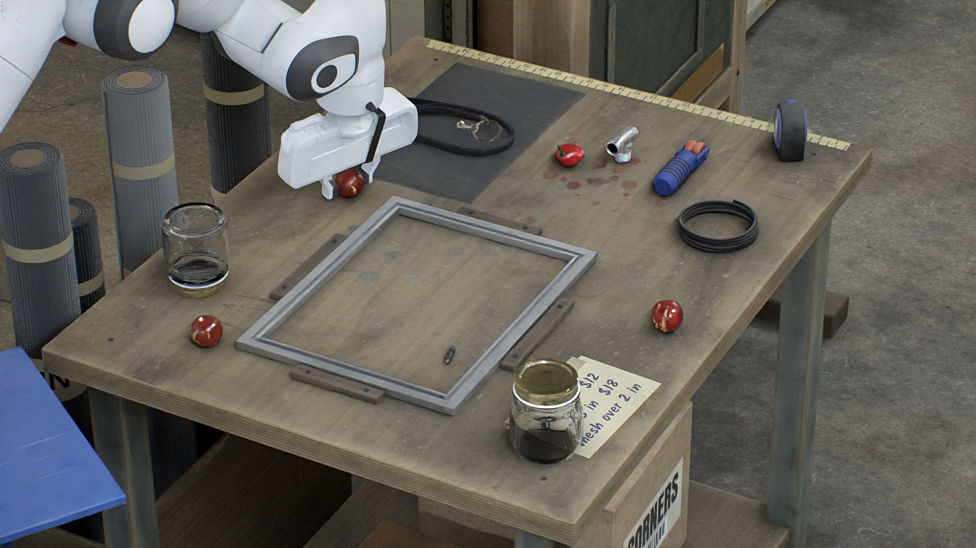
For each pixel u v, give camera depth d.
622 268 3.124
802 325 3.480
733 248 3.150
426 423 2.850
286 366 2.948
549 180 3.308
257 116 3.575
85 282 3.376
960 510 4.090
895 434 4.268
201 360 2.959
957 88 5.309
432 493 2.778
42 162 3.157
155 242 3.430
